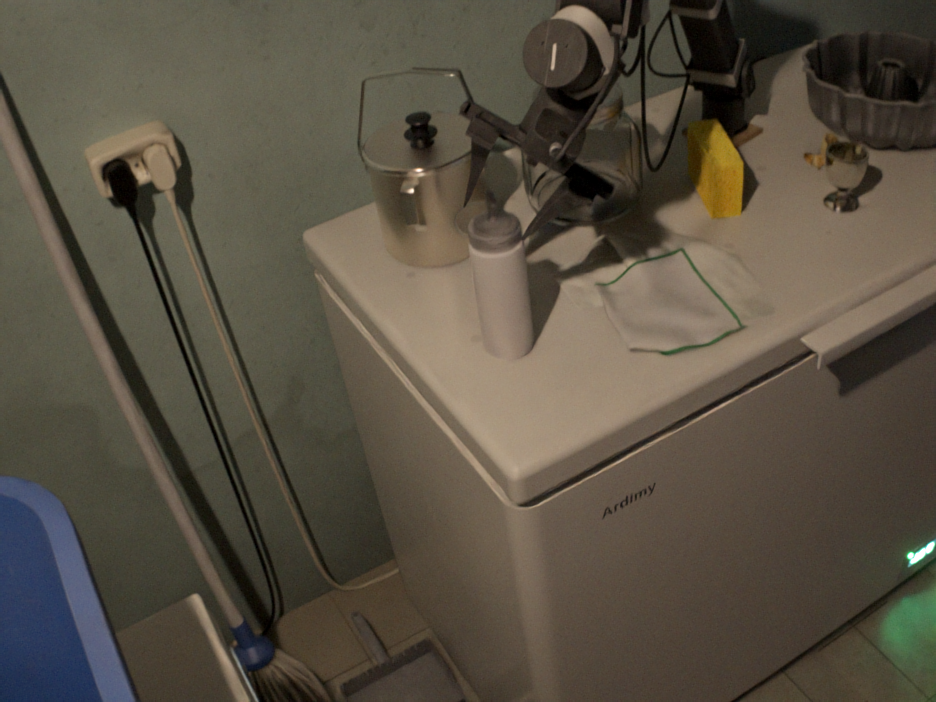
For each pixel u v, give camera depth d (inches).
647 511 44.76
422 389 43.64
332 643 72.76
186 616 34.28
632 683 54.43
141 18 44.47
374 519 74.31
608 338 43.13
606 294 44.86
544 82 33.32
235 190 52.85
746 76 50.82
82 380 54.16
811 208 49.19
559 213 38.20
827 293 44.12
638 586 48.32
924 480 61.06
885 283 44.75
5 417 52.58
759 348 42.13
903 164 51.75
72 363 53.19
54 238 45.05
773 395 44.98
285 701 62.80
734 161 47.03
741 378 42.45
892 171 51.29
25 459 54.83
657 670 55.19
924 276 45.68
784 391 45.31
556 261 47.58
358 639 72.85
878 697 65.23
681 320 43.28
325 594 76.08
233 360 56.57
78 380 54.01
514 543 41.96
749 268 45.78
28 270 48.62
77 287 46.67
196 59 47.27
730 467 46.54
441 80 55.81
